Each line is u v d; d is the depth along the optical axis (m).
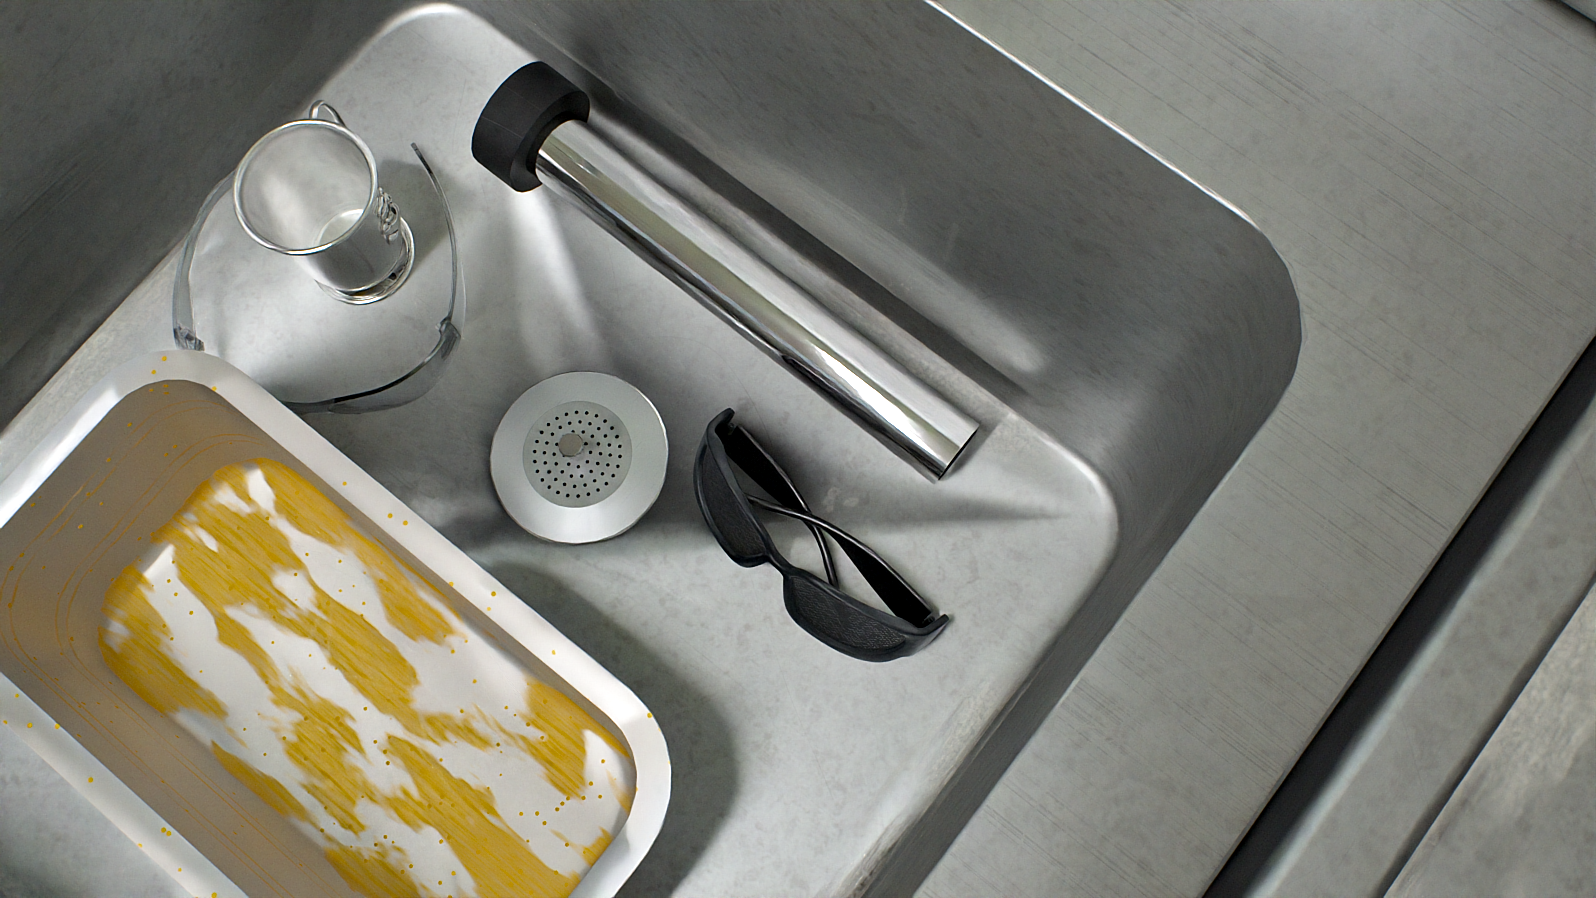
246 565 0.725
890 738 0.696
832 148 0.613
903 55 0.500
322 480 0.637
